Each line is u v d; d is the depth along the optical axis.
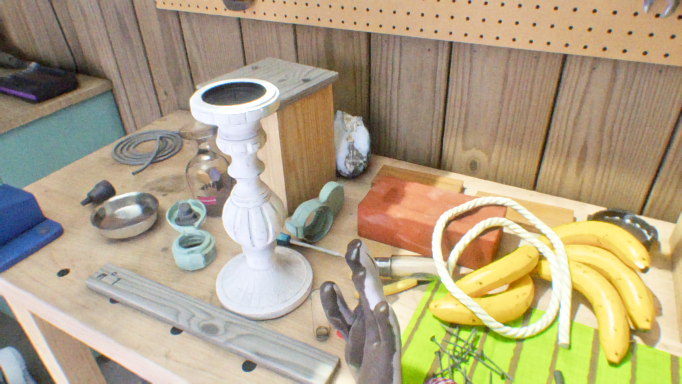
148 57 1.214
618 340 0.550
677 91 0.688
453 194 0.757
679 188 0.751
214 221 0.824
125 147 1.054
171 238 0.789
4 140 1.133
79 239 0.795
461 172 0.930
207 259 0.726
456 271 0.700
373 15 0.831
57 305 0.671
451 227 0.685
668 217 0.782
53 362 0.995
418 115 0.914
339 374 0.561
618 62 0.706
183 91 1.213
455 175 0.923
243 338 0.592
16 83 1.211
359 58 0.915
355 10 0.843
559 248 0.646
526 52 0.761
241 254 0.722
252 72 0.799
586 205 0.826
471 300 0.587
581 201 0.841
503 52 0.778
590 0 0.663
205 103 0.504
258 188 0.586
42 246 0.778
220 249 0.761
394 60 0.881
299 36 0.957
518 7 0.712
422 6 0.781
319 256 0.738
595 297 0.589
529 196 0.854
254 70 0.807
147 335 0.620
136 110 1.351
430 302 0.618
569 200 0.840
